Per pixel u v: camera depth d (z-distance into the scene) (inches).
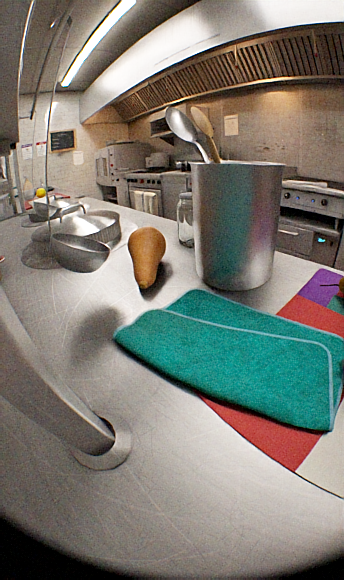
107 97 90.34
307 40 47.27
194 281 12.20
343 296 9.85
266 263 11.03
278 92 76.42
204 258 11.28
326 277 11.77
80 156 137.37
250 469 3.15
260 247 10.29
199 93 97.30
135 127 154.49
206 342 7.75
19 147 97.66
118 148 123.72
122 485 2.47
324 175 72.41
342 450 2.95
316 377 5.62
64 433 2.39
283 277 12.25
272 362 6.56
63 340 7.31
